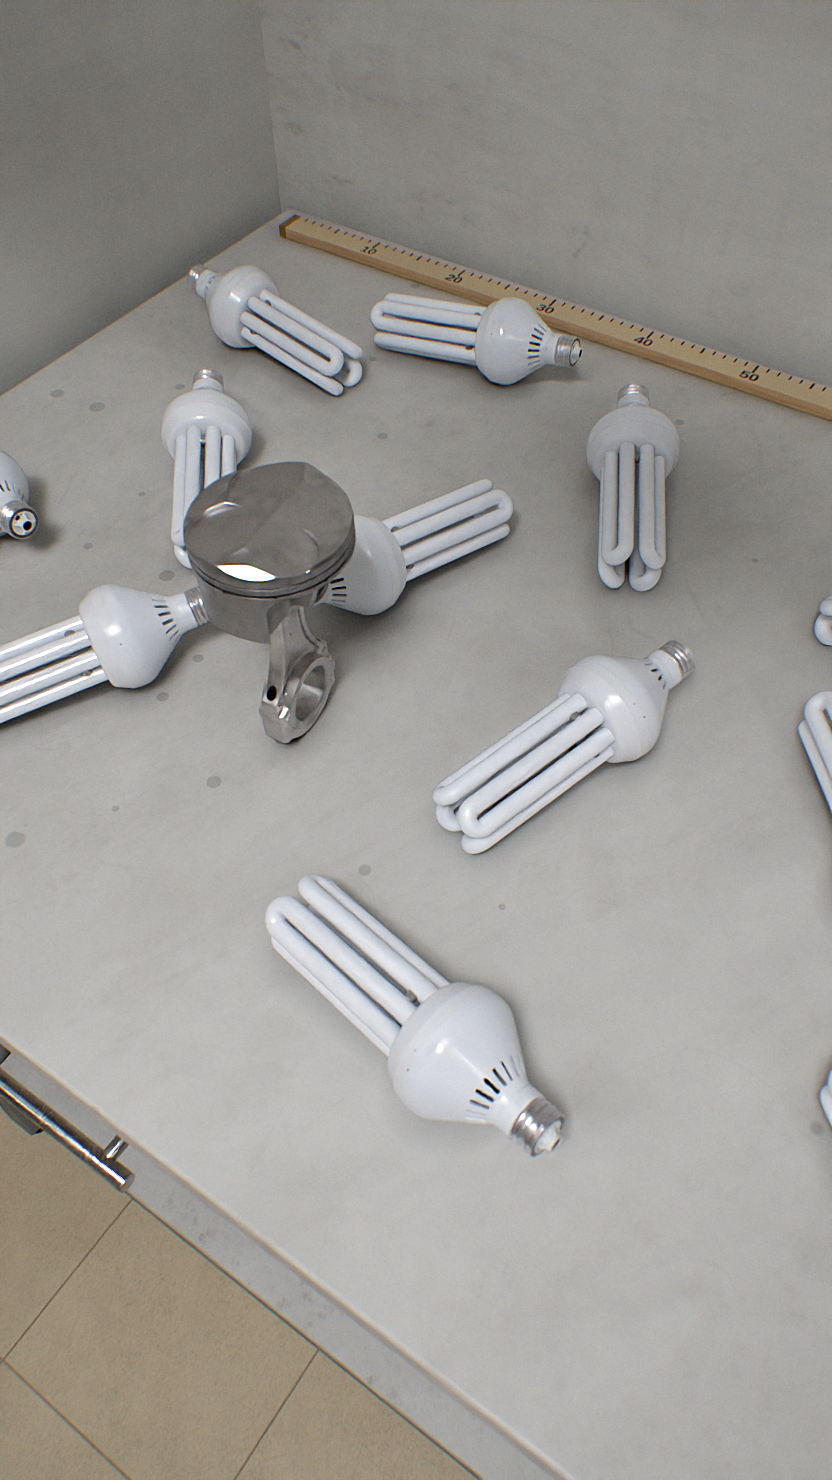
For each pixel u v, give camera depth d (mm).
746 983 582
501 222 1015
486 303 1005
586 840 640
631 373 936
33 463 870
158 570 790
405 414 904
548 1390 466
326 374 894
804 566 783
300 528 555
